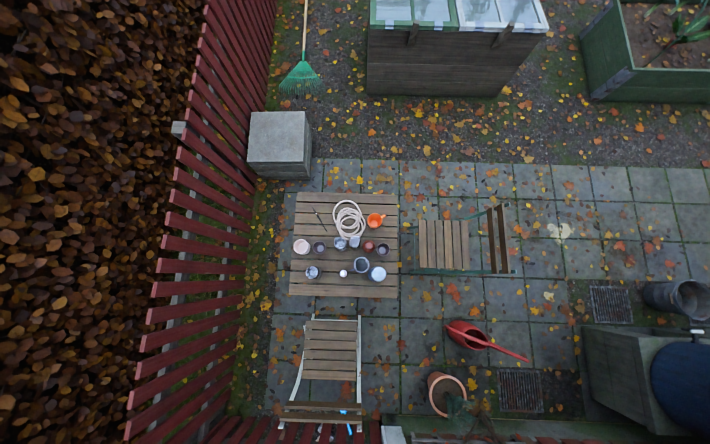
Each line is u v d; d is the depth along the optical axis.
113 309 1.579
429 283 2.138
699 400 1.346
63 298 1.319
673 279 2.138
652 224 2.237
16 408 1.150
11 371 1.131
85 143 1.507
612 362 1.800
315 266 1.453
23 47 1.127
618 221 2.244
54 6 1.214
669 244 2.200
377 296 1.417
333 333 1.631
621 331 1.843
